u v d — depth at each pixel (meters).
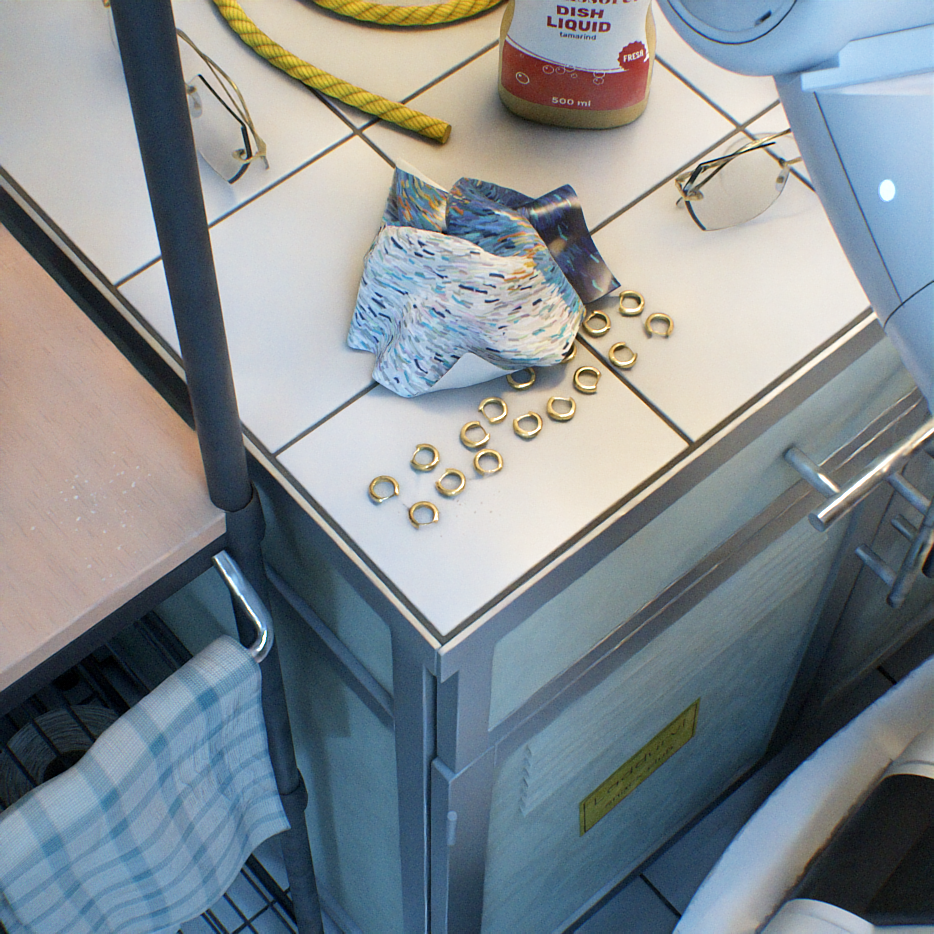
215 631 1.237
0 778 1.257
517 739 0.994
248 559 0.880
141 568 0.821
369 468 0.850
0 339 0.881
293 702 1.175
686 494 0.908
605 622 0.963
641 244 0.918
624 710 1.121
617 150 0.948
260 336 0.885
